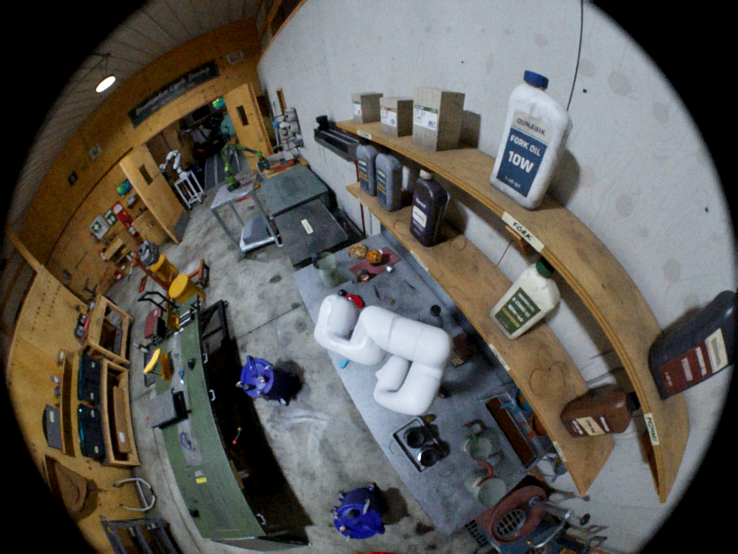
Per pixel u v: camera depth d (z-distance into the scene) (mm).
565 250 233
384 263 1172
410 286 1087
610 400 201
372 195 795
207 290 2347
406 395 409
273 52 1036
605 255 226
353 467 1339
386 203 719
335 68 647
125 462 831
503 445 650
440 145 390
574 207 278
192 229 3222
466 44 210
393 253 1205
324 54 613
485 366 845
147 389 1629
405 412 417
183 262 2728
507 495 575
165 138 3158
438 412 769
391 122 437
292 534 975
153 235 2870
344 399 1638
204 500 724
